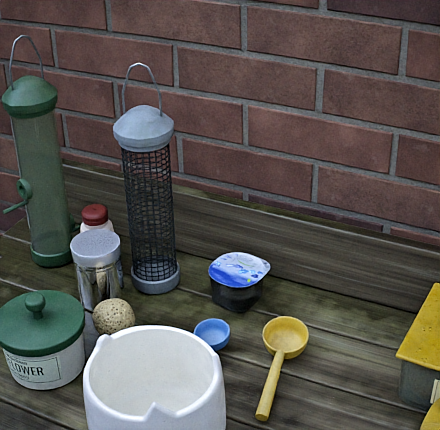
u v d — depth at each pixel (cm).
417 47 96.8
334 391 95.4
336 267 109.6
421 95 99.8
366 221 113.4
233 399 94.7
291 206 117.9
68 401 94.5
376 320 106.8
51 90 105.9
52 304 97.6
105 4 114.7
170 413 73.6
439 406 88.3
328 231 107.1
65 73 124.9
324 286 112.3
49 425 91.0
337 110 106.4
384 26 97.3
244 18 105.9
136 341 85.8
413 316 107.3
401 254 103.7
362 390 95.4
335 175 111.7
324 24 100.8
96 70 121.3
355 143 107.7
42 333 93.0
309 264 111.5
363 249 106.0
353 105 104.9
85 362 100.6
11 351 91.9
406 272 104.7
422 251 101.9
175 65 114.8
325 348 102.2
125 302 103.3
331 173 111.9
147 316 108.5
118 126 100.2
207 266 118.4
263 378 97.7
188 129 119.3
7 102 104.1
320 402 93.9
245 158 117.2
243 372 98.7
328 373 98.2
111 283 107.2
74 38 120.1
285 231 110.4
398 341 103.0
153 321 107.6
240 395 95.2
